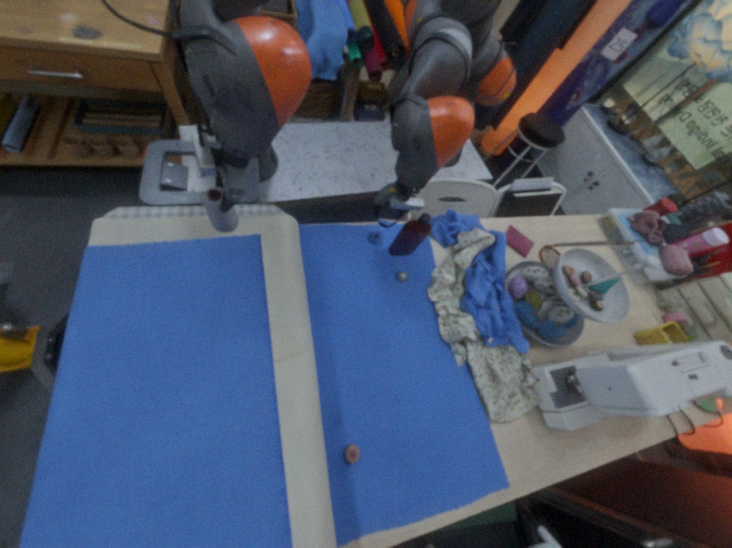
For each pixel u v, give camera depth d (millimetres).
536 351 889
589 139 1916
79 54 981
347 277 856
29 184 1494
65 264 1364
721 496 884
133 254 593
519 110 2071
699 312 996
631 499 931
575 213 2102
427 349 811
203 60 335
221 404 512
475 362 803
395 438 692
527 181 1171
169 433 478
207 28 319
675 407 564
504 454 732
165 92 1158
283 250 672
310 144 1150
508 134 2236
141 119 1563
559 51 1735
